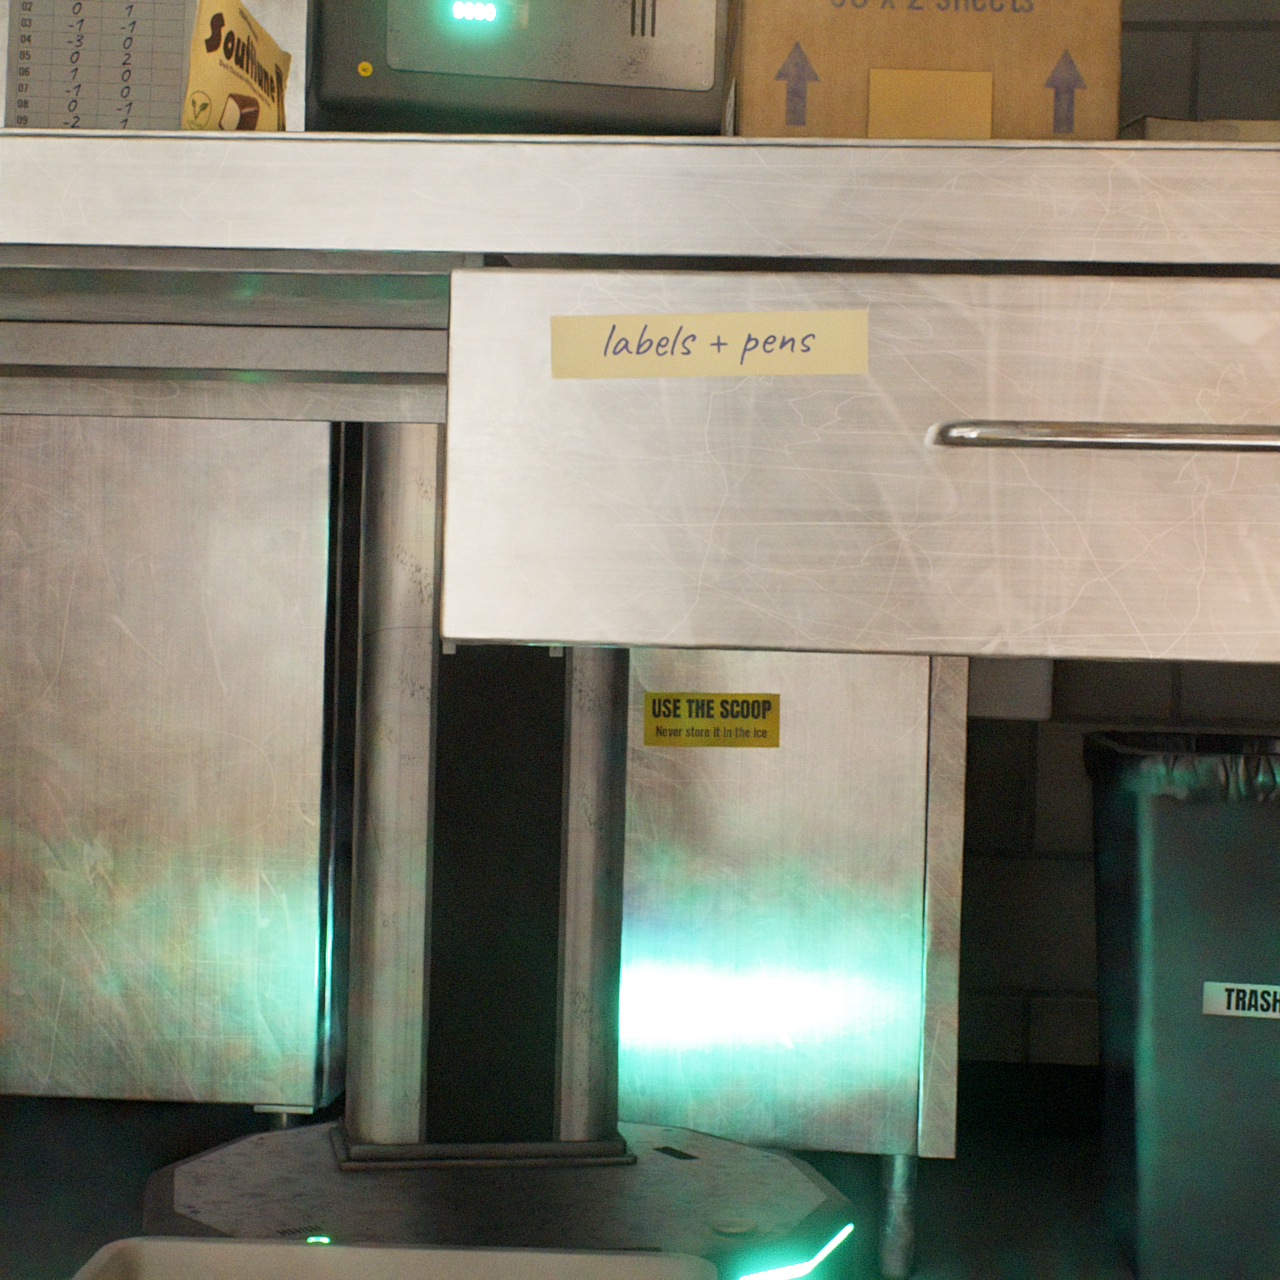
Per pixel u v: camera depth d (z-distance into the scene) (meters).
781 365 0.820
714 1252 1.774
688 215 0.827
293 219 0.837
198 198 0.840
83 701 2.719
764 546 0.821
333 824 2.760
